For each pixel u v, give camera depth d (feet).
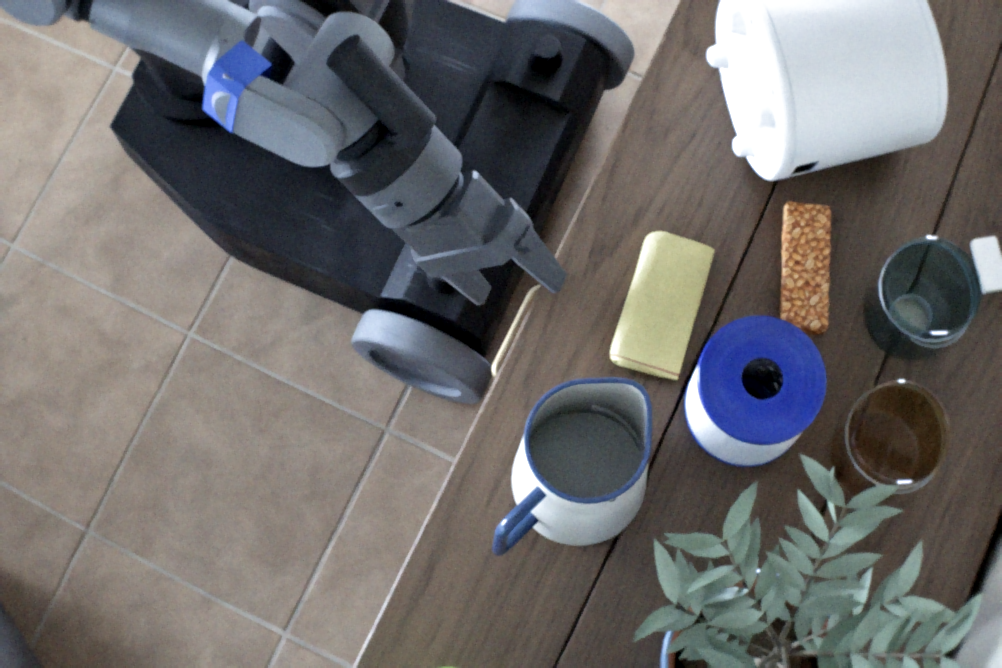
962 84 4.621
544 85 6.948
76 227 7.528
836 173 4.538
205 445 7.203
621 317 4.354
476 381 6.786
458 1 7.859
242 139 7.045
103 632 6.949
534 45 6.875
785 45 4.033
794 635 3.879
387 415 7.235
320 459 7.178
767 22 4.050
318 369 7.303
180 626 6.956
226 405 7.258
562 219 7.502
